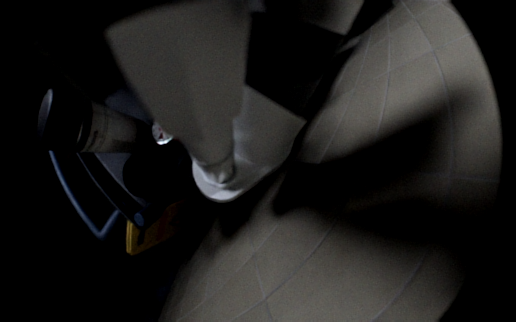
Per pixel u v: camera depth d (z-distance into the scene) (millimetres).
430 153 61
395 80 137
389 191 93
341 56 533
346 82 331
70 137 59
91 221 127
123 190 209
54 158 101
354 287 62
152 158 224
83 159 153
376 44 235
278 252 184
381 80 175
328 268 99
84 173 781
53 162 97
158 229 516
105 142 116
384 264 55
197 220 965
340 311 52
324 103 411
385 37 194
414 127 88
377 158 129
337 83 397
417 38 77
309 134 381
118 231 844
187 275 503
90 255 717
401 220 66
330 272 94
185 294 337
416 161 75
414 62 94
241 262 245
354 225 110
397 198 81
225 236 453
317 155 273
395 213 75
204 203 973
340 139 228
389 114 134
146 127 213
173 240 932
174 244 933
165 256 915
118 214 167
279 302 106
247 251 260
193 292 303
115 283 762
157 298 864
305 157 319
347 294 61
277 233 222
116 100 208
